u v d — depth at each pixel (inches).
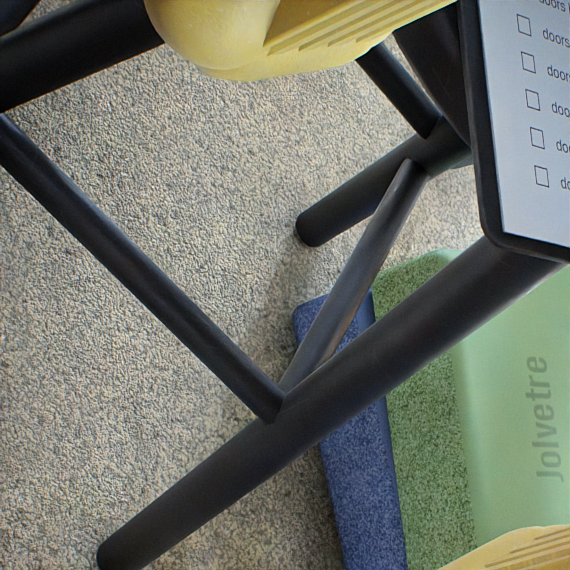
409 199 38.77
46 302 38.60
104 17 26.91
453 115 24.04
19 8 31.86
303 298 44.61
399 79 37.90
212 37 6.81
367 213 42.45
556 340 42.51
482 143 22.88
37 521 37.10
